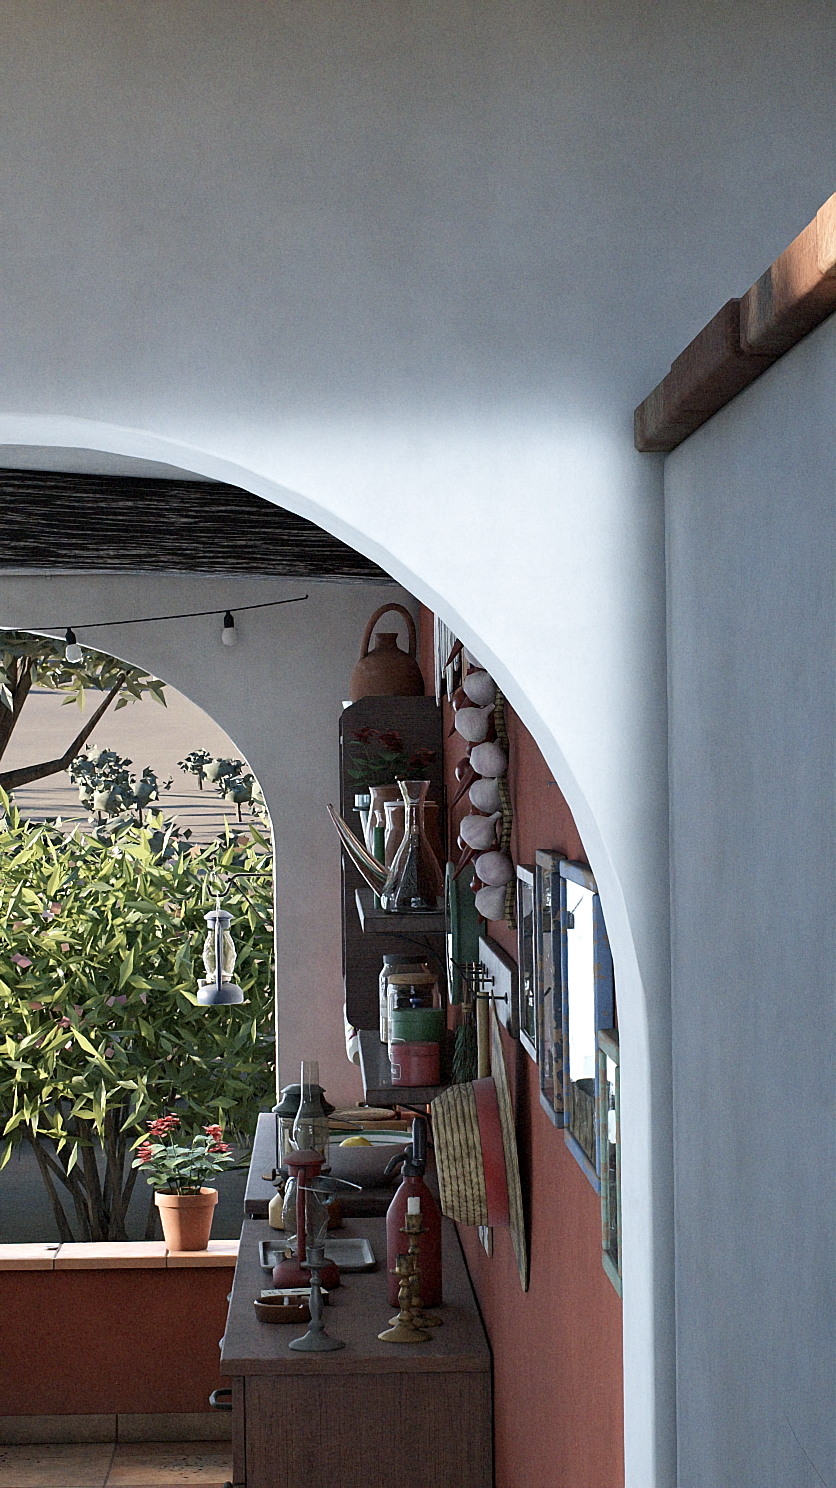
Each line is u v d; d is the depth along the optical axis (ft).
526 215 7.779
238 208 7.754
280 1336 16.948
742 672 6.397
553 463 7.780
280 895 26.830
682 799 7.492
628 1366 8.354
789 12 7.802
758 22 7.799
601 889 8.381
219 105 7.753
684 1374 7.601
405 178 7.769
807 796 5.562
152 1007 37.835
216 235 7.752
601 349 7.785
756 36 7.799
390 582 22.131
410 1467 16.412
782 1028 5.903
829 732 5.312
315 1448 16.395
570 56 7.783
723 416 6.637
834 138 7.806
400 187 7.768
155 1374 26.789
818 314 5.325
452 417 7.772
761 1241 6.223
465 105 7.774
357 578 21.727
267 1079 37.544
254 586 26.826
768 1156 6.110
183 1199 26.882
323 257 7.761
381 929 17.443
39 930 37.744
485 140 7.775
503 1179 13.411
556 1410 11.916
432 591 7.828
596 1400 10.121
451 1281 18.644
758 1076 6.238
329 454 7.761
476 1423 16.424
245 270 7.755
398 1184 22.183
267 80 7.757
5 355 7.734
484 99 7.776
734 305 5.886
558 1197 11.673
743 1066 6.460
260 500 21.053
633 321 7.788
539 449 7.779
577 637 7.782
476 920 16.504
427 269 7.770
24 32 7.736
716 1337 6.964
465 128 7.774
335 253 7.762
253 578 21.394
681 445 7.433
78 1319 26.767
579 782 7.784
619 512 7.786
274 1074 37.080
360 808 21.399
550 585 7.780
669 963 7.789
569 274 7.782
